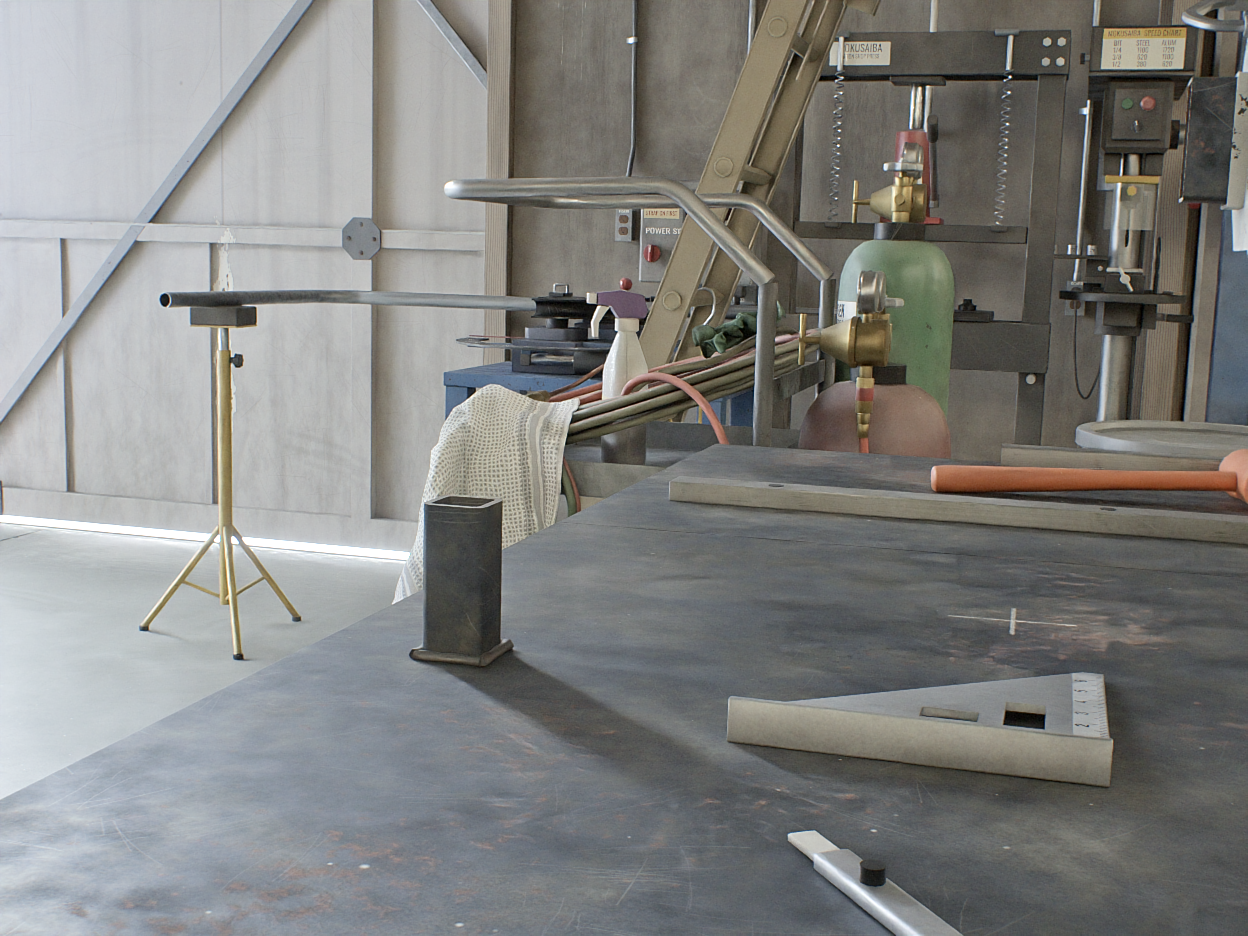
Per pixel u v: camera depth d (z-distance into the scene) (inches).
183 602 197.95
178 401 236.79
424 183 220.08
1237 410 157.41
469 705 30.68
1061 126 154.72
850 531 51.33
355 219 221.80
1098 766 26.88
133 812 24.47
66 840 23.27
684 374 100.47
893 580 43.71
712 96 195.87
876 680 33.32
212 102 228.11
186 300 169.02
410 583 80.40
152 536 240.12
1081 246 184.30
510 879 22.28
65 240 238.73
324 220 225.44
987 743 27.40
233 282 231.20
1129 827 25.03
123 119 232.85
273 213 227.69
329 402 229.27
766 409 79.29
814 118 192.52
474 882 22.14
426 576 33.79
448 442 82.51
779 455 70.30
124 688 159.63
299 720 29.41
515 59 202.89
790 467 66.42
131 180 233.89
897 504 54.18
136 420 239.45
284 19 221.05
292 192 226.33
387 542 227.64
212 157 229.36
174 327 235.21
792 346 85.88
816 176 193.43
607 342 177.42
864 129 190.92
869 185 191.68
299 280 227.96
